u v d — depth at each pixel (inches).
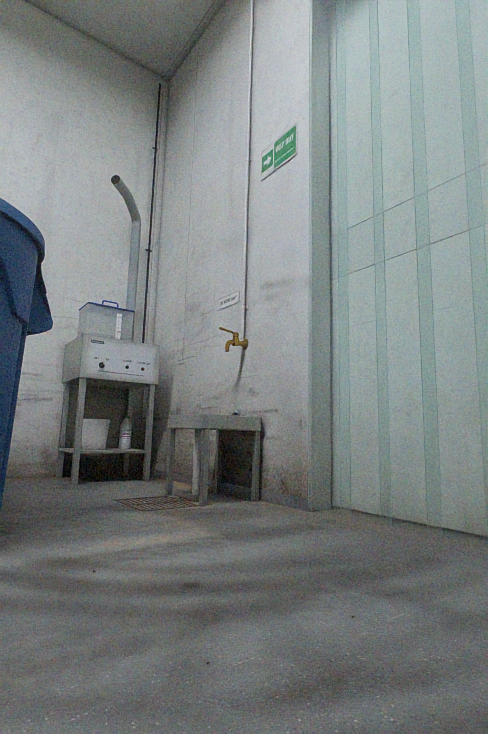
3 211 42.16
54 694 17.91
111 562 36.07
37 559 36.35
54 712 16.77
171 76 128.23
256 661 20.95
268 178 81.38
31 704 17.22
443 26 59.61
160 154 125.16
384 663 21.08
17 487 80.23
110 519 53.56
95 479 96.76
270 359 74.57
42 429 98.06
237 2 99.87
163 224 120.88
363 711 17.34
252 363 78.74
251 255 83.07
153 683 18.88
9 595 28.37
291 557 39.00
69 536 44.47
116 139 117.28
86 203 110.21
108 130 116.15
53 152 106.61
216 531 48.55
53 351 101.37
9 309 45.25
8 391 46.56
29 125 103.88
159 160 124.73
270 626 24.82
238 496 76.33
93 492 76.43
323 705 17.66
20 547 39.87
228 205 92.48
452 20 58.56
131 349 96.11
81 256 107.90
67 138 109.13
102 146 114.59
